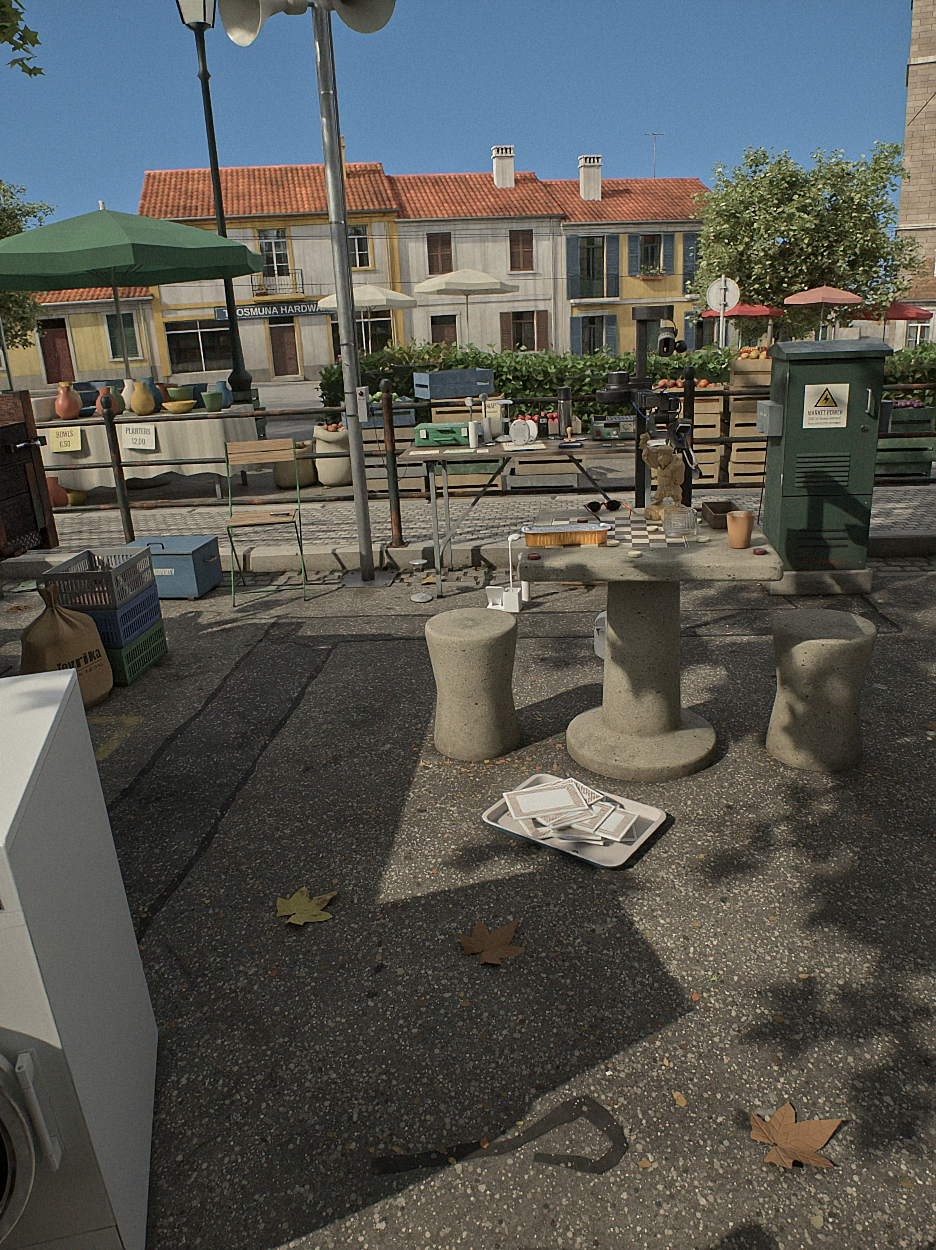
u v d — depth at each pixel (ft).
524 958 6.463
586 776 8.989
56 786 4.156
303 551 17.226
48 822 3.915
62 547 18.733
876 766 8.828
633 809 8.292
